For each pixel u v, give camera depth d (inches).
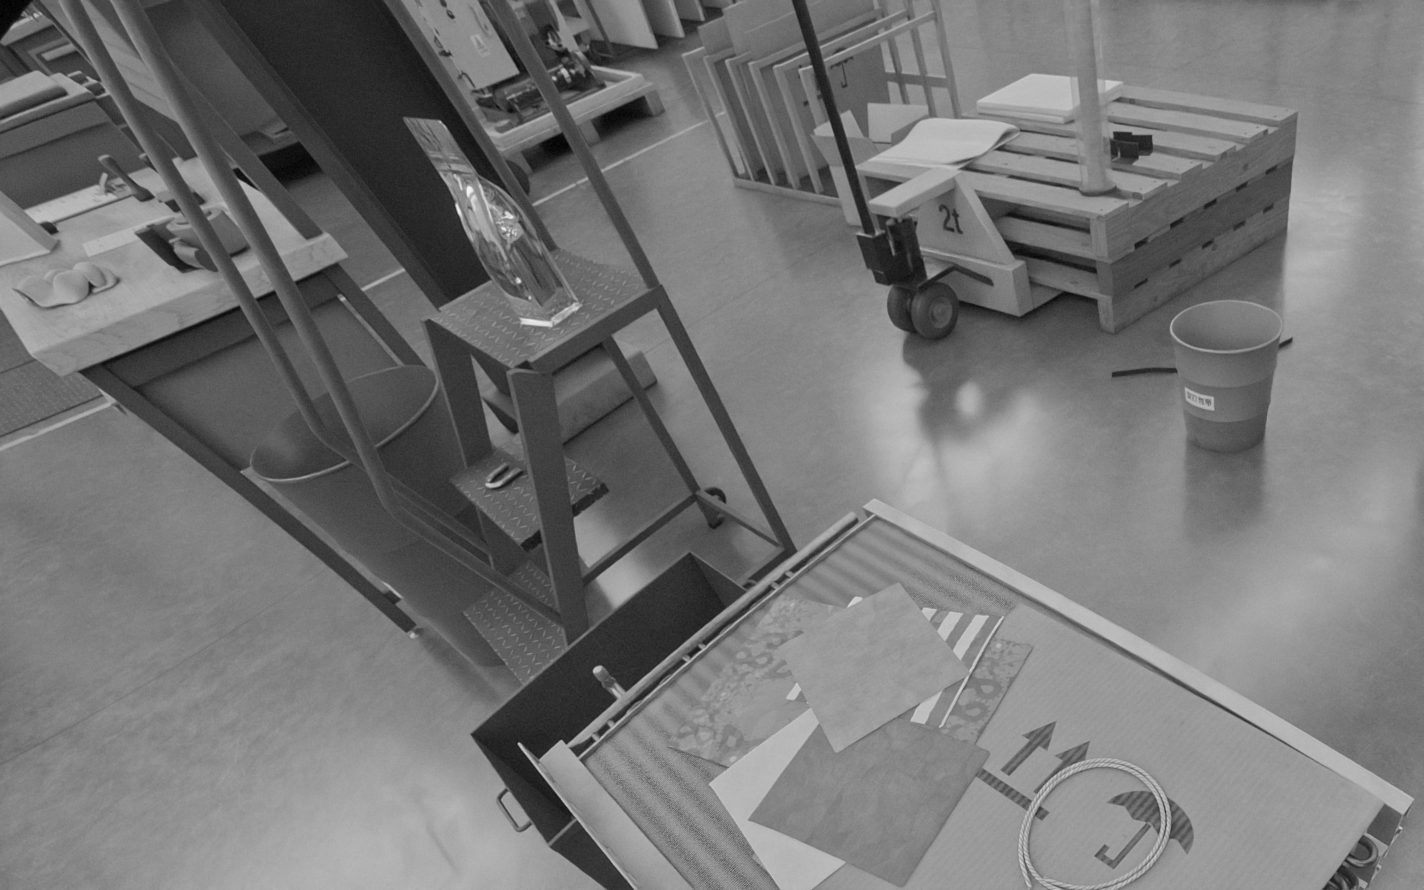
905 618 36.38
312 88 70.17
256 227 35.06
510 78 158.98
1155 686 32.61
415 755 72.32
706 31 117.31
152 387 58.55
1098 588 69.88
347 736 75.38
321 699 79.06
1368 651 63.41
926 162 92.05
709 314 110.21
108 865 70.98
